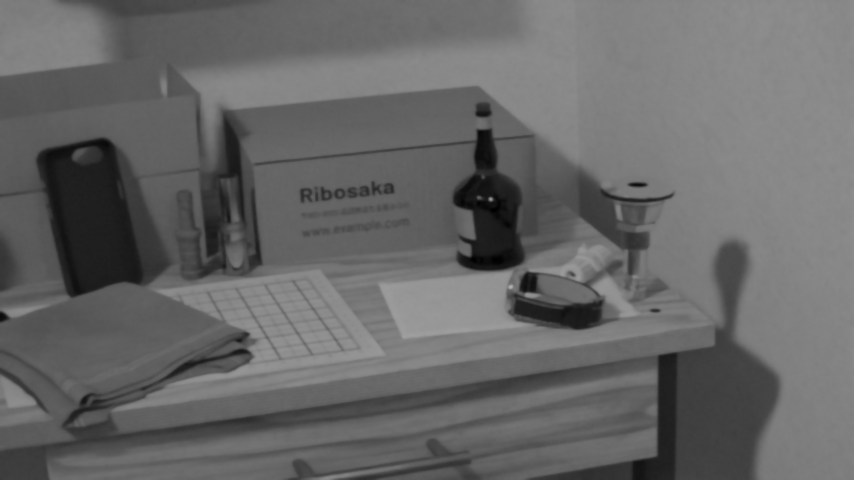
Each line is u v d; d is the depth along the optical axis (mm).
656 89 1822
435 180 1729
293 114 1836
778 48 1552
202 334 1509
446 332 1543
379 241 1738
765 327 1665
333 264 1716
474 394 1515
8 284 1686
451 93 1891
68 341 1505
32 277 1691
